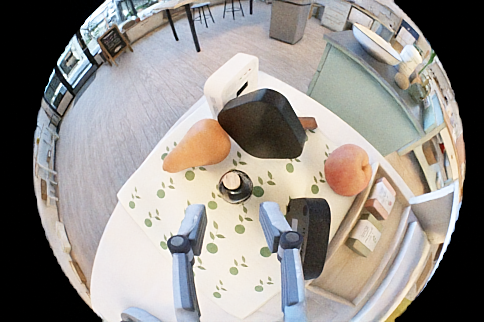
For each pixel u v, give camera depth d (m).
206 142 0.189
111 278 0.163
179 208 0.226
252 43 1.444
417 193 0.882
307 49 1.435
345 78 0.401
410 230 0.177
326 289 0.173
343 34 0.332
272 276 0.192
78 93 1.540
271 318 0.162
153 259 0.197
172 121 1.108
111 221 0.212
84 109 1.297
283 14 1.081
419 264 0.119
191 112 0.282
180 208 0.226
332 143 0.259
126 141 1.067
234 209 0.227
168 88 1.230
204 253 0.205
